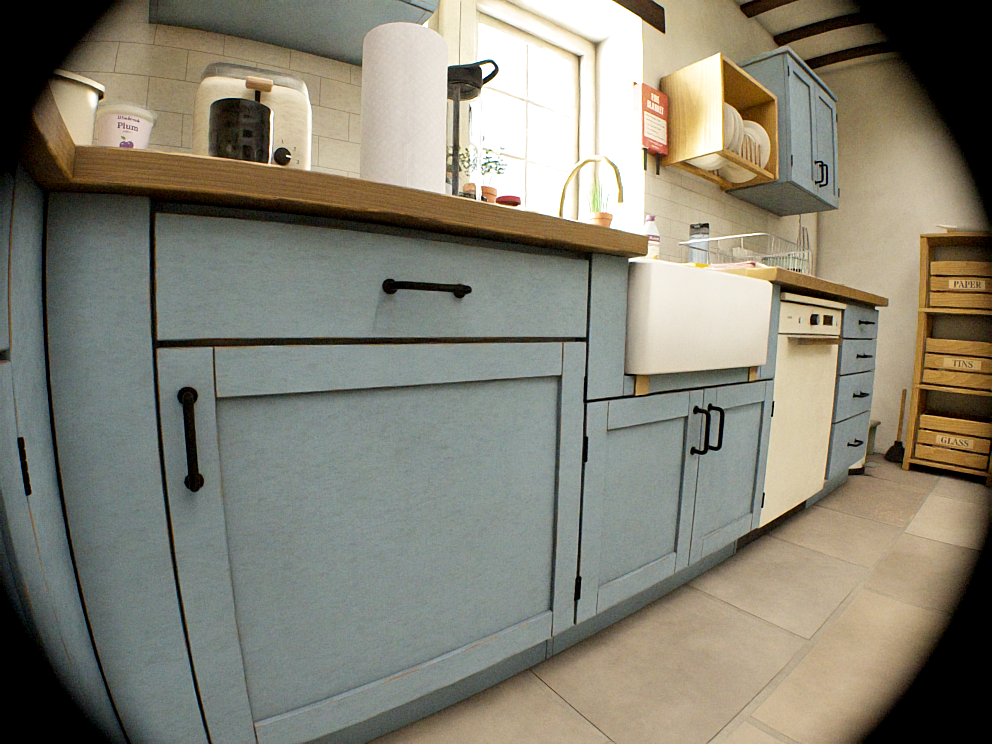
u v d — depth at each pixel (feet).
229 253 1.674
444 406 2.308
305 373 1.883
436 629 2.414
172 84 2.937
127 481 1.544
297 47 3.353
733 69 5.406
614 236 2.680
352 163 3.758
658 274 2.952
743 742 2.391
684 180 6.371
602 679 3.022
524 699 2.850
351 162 3.752
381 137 1.947
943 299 6.815
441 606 2.418
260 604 1.881
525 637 2.762
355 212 1.860
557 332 2.654
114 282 1.468
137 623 1.582
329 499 2.020
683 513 3.630
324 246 1.873
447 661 2.442
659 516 3.488
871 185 8.427
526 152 6.011
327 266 1.889
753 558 4.677
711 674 3.010
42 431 1.286
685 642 3.386
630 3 5.482
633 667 3.132
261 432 1.832
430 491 2.311
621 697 2.845
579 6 5.470
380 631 2.223
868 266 8.650
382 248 2.015
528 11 5.605
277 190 1.642
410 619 2.316
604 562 3.163
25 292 1.160
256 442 1.825
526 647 2.777
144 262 1.515
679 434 3.526
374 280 2.009
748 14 7.180
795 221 8.722
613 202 6.304
